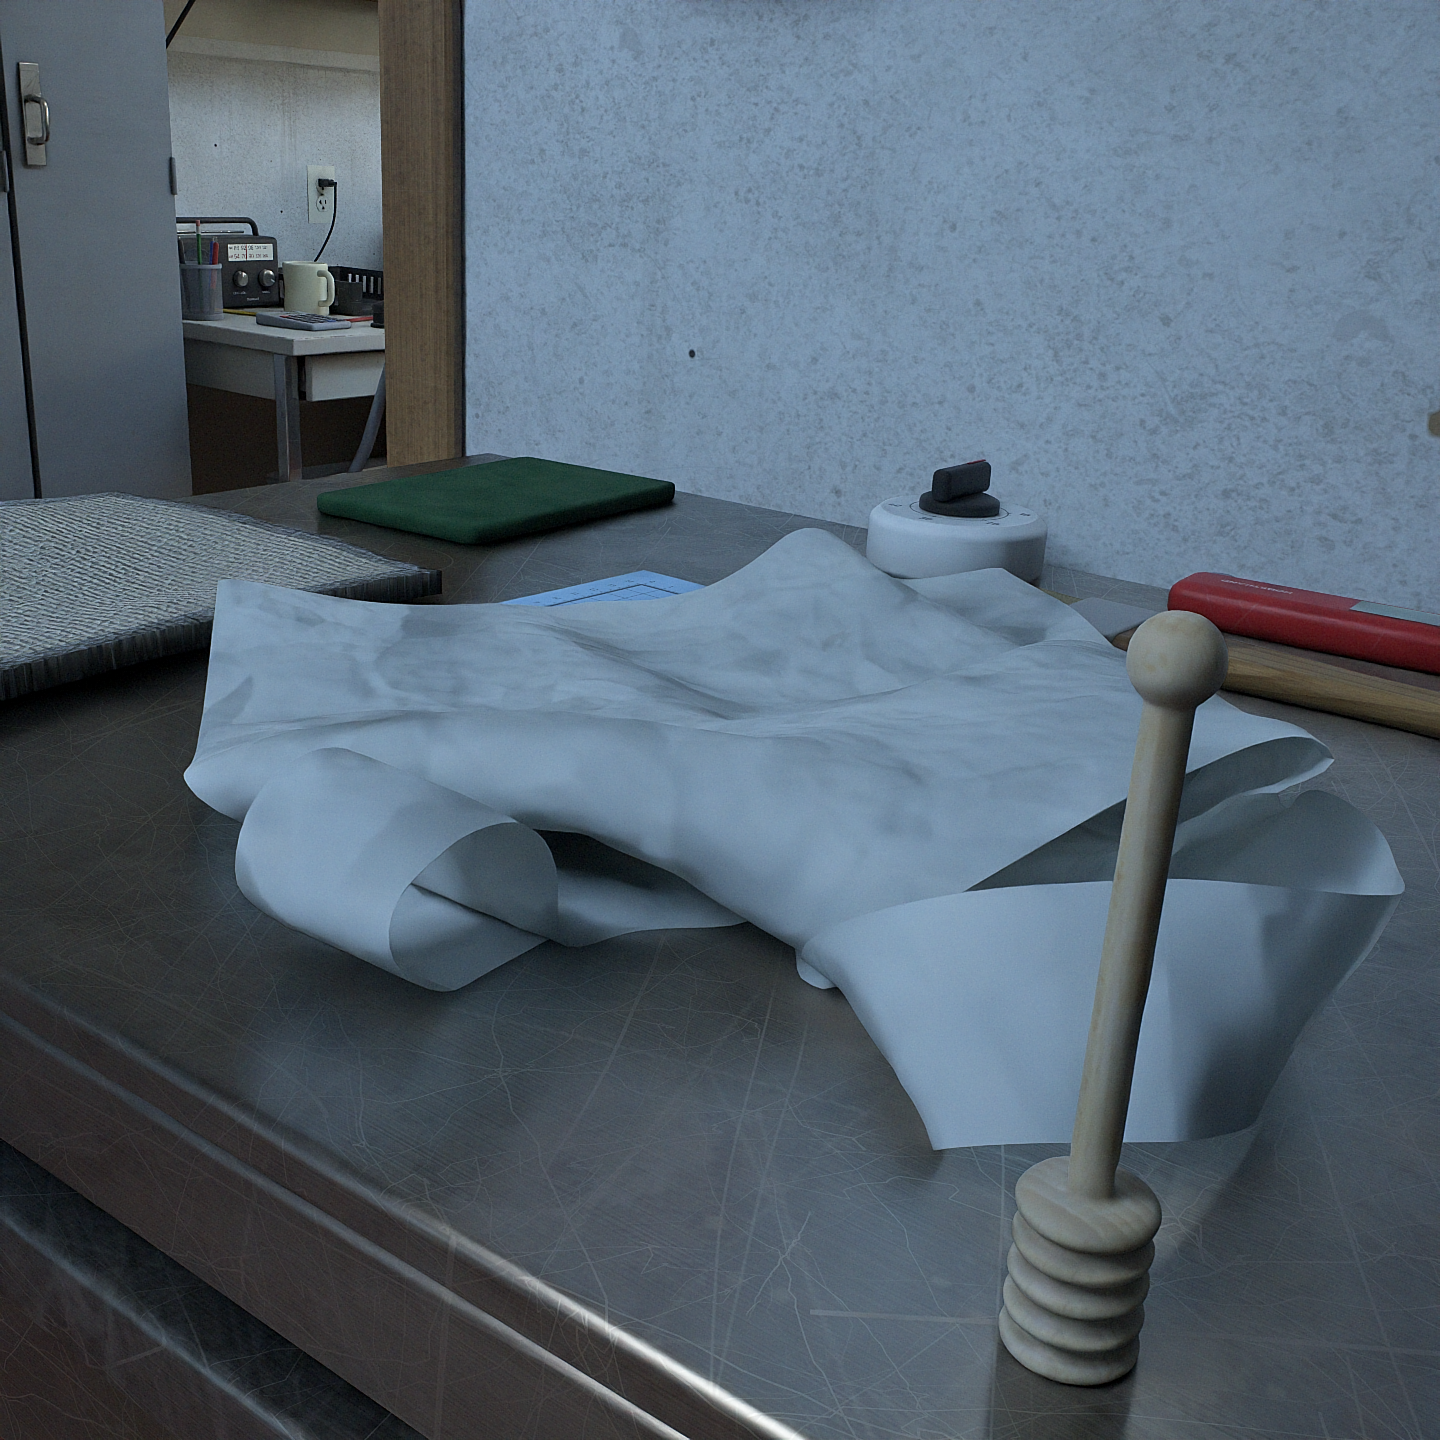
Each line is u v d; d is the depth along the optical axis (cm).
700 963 34.4
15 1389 42.8
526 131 86.7
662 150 81.6
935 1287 24.8
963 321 73.6
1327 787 46.4
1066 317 70.6
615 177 83.8
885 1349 23.5
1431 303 61.5
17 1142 34.1
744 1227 26.0
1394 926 37.8
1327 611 59.2
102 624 52.0
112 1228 34.3
